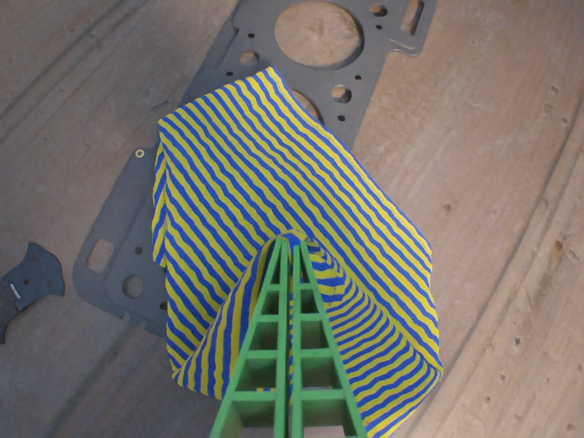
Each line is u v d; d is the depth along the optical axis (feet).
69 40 0.976
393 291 0.872
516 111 1.046
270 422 0.353
